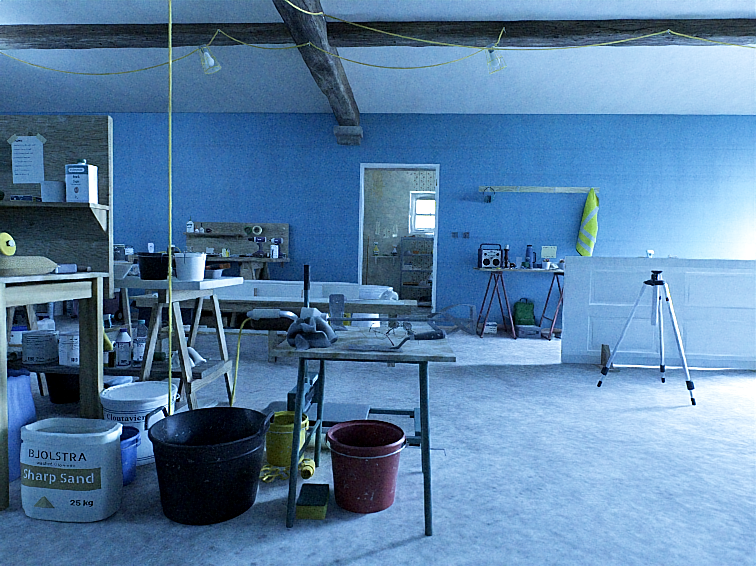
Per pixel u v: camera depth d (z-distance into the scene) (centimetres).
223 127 617.4
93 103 590.6
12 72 493.1
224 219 623.4
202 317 554.1
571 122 589.1
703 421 276.4
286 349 153.0
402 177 902.6
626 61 431.2
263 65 459.6
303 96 546.4
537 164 594.2
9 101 590.4
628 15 351.1
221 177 620.9
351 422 190.8
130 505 170.4
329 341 162.7
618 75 463.8
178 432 182.8
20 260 172.9
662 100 531.8
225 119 616.7
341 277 617.2
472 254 604.9
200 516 158.0
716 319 408.0
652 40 363.7
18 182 218.3
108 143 214.8
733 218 582.4
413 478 196.4
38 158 217.1
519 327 560.2
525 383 352.7
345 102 503.8
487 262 579.2
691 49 404.1
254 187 618.7
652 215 588.3
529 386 344.5
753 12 342.9
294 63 453.1
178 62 457.2
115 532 153.8
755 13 344.2
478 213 601.9
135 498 175.3
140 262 238.4
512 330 550.5
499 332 598.8
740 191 580.3
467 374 376.1
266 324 189.0
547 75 468.0
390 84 502.2
